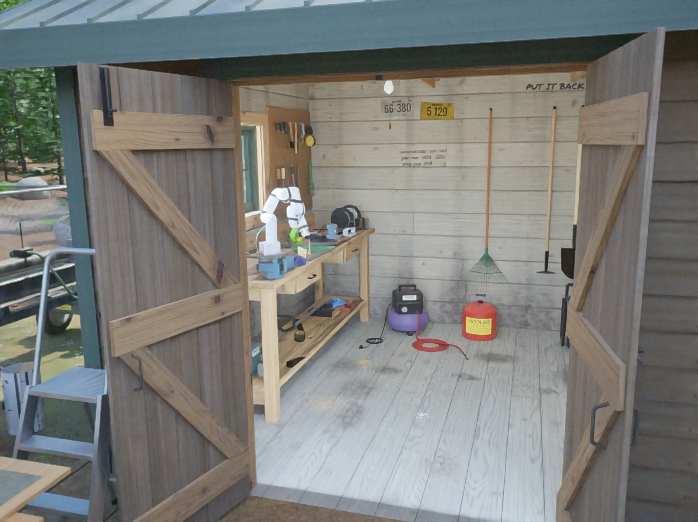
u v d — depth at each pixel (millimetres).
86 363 3080
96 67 2007
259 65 2509
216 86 2492
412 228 5640
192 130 2372
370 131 5582
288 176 5150
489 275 5517
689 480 2360
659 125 2157
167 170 2306
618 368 1660
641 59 1578
